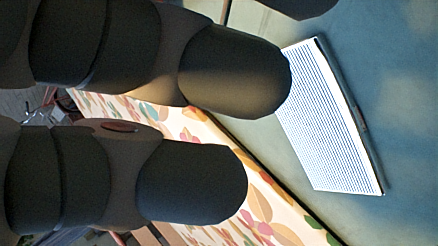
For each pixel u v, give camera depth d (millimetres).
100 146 79
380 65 142
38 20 62
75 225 76
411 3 114
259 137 254
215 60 87
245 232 372
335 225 237
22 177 63
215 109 95
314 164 209
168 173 85
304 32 167
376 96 153
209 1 211
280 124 225
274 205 257
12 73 62
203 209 87
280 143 237
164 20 83
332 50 160
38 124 4360
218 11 210
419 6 112
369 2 129
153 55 81
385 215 189
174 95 90
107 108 553
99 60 73
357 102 165
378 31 133
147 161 85
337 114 171
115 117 542
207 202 86
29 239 5190
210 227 467
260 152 264
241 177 92
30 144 67
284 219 255
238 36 91
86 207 75
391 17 125
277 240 267
